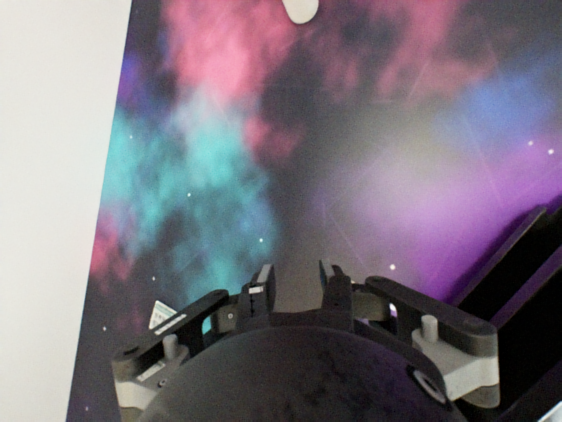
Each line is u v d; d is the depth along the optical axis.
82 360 0.554
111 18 0.463
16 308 0.437
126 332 0.508
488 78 0.300
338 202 0.362
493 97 0.299
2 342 0.430
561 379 0.141
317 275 0.374
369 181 0.347
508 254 0.276
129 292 0.503
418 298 0.104
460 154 0.311
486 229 0.303
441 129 0.317
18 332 0.449
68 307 0.520
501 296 0.279
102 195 0.524
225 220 0.426
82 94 0.450
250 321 0.086
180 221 0.457
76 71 0.434
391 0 0.334
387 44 0.337
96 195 0.517
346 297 0.101
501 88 0.296
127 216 0.501
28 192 0.413
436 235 0.321
